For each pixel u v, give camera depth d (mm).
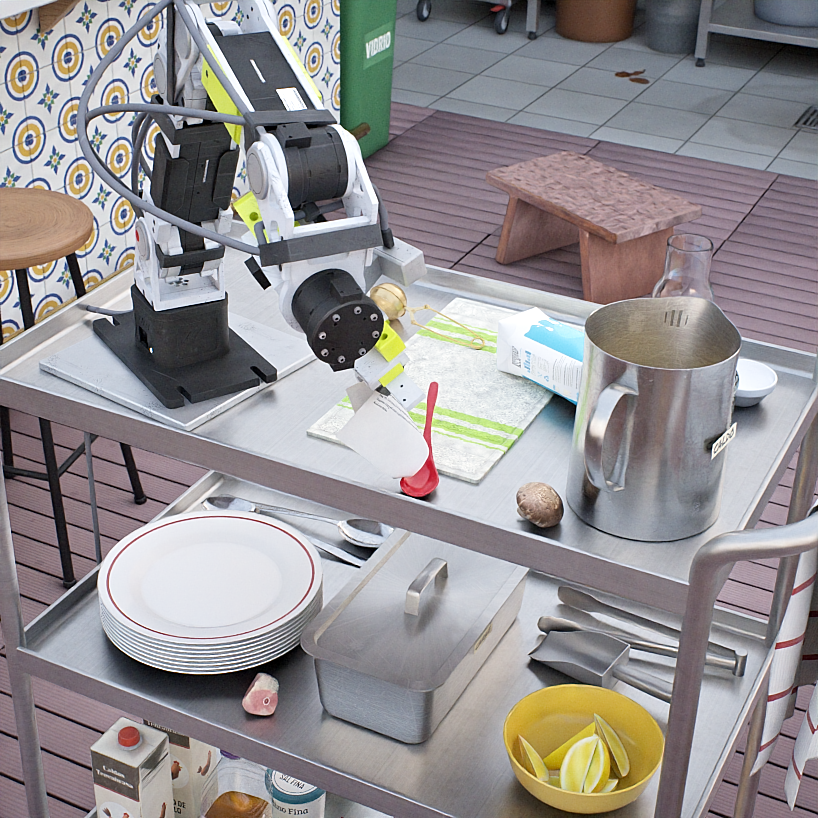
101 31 3332
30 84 3161
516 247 4013
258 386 1561
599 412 1255
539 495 1344
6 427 2972
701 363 1387
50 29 3152
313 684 1717
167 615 1743
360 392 1376
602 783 1531
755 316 3791
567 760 1543
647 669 1755
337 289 1137
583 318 1724
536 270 4004
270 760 1602
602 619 1835
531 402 1552
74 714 2442
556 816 1546
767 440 1504
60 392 1555
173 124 1359
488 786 1582
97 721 2429
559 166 4009
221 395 1535
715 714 1689
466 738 1645
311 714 1673
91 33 3302
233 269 1830
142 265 1544
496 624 1742
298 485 1403
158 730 1885
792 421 1538
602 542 1341
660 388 1269
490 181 3960
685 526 1342
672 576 1257
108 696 1683
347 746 1630
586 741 1555
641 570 1265
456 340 1658
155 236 1471
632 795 1515
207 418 1507
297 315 1171
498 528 1315
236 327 1672
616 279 3805
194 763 1958
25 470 2673
